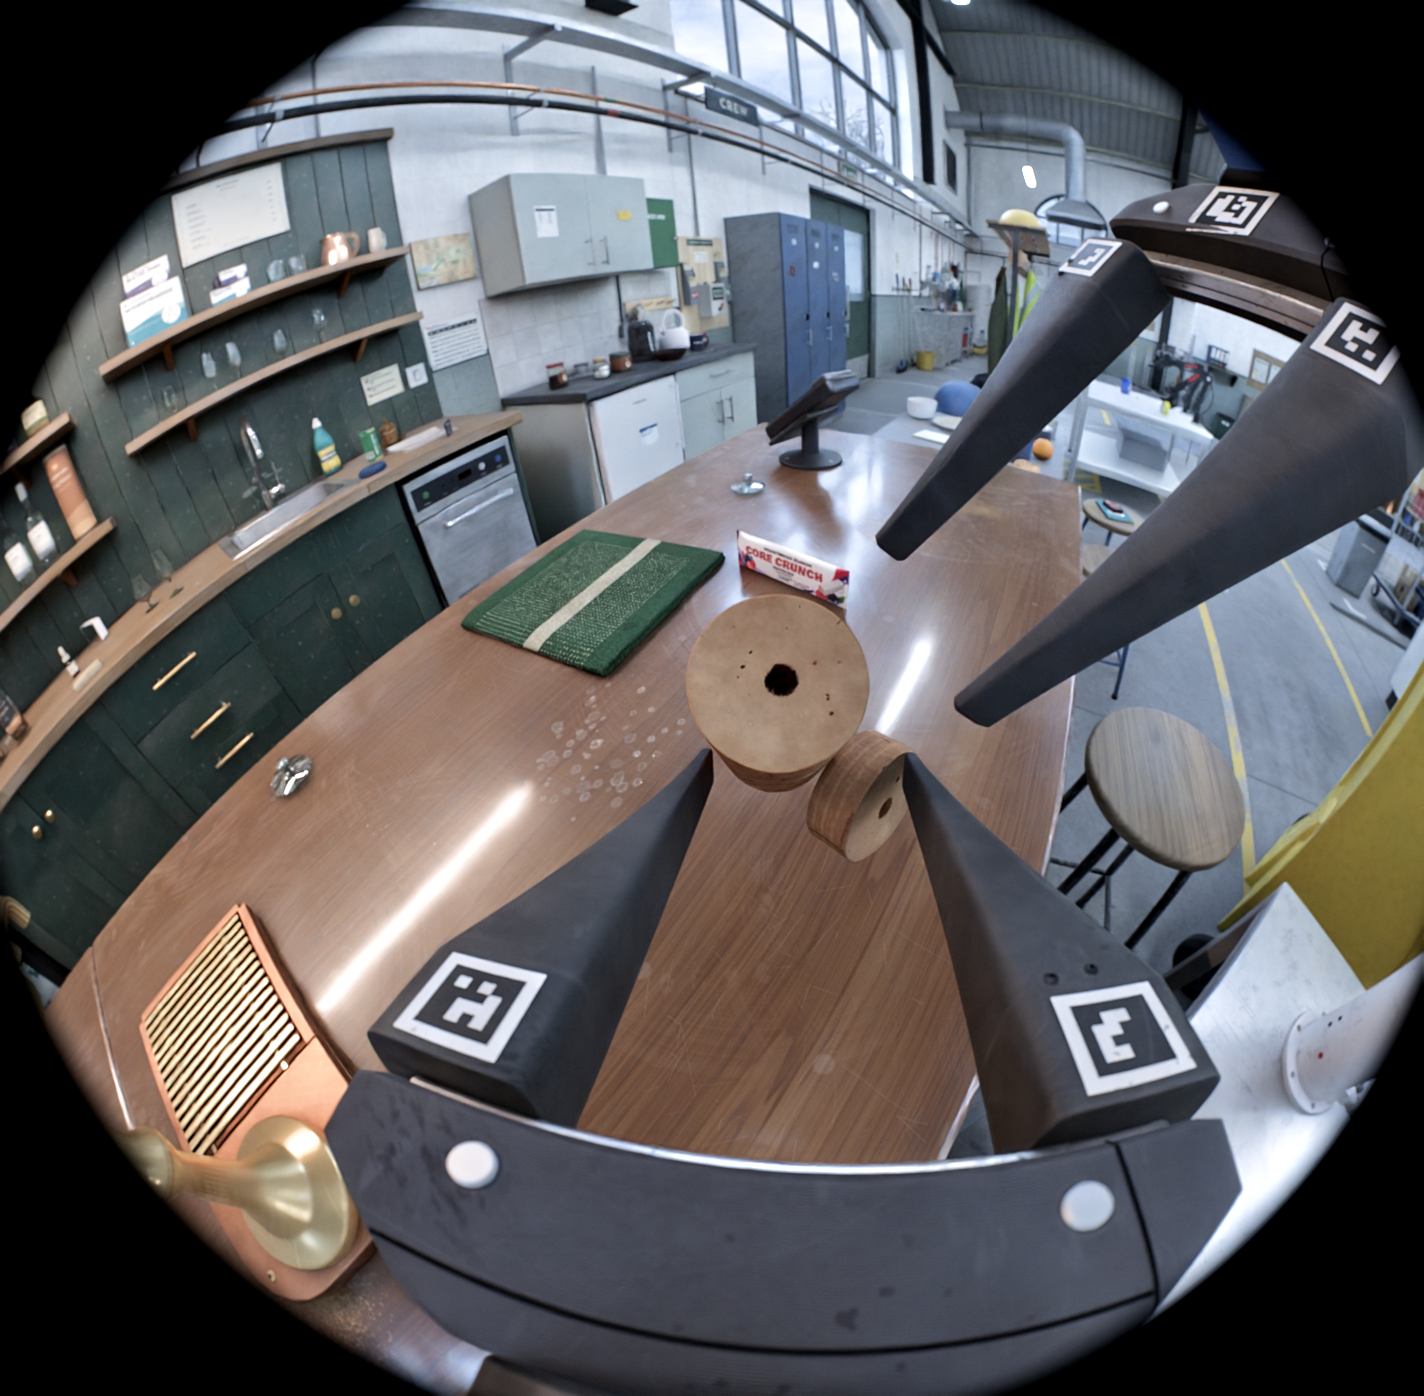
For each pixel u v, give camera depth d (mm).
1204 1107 252
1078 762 1473
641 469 2320
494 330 1917
